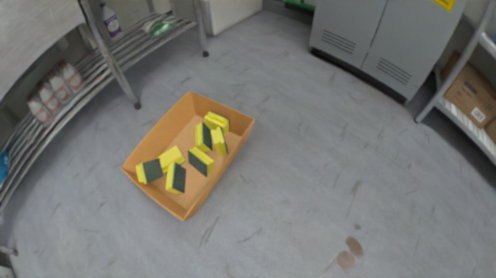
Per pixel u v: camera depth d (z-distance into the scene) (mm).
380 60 800
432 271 437
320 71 1018
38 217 587
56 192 669
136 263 544
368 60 850
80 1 402
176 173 663
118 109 923
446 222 534
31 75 664
